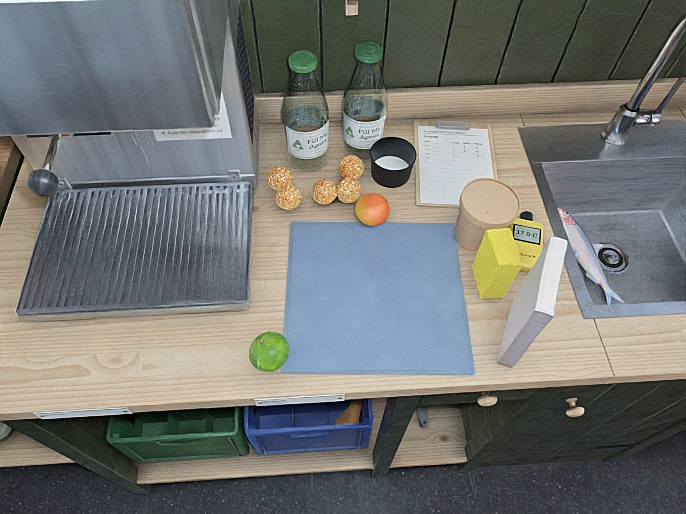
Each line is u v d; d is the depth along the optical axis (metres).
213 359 0.857
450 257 0.964
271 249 0.973
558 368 0.854
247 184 1.018
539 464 1.631
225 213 0.979
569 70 1.106
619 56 1.093
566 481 1.605
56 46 0.503
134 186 1.013
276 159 1.093
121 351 0.863
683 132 1.142
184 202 0.992
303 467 1.493
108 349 0.865
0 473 1.604
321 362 0.854
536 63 1.086
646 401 1.108
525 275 0.947
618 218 1.226
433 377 0.844
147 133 0.912
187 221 1.001
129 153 0.949
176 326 0.888
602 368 0.854
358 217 0.979
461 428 1.555
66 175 0.985
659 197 1.204
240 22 0.879
